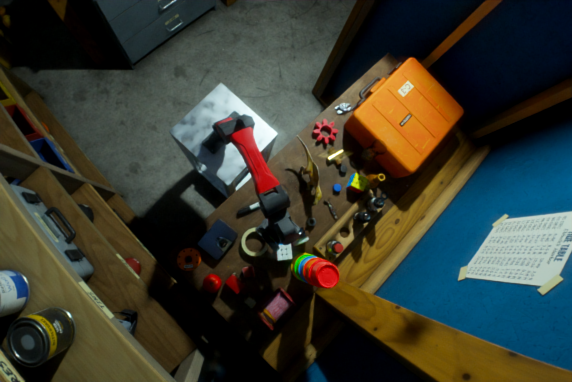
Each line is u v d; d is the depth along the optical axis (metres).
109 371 0.670
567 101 1.040
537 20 0.912
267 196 0.827
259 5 2.319
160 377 0.692
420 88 1.222
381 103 1.184
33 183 1.043
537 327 0.496
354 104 1.320
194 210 1.990
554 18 0.861
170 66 2.126
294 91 2.241
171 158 2.022
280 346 1.109
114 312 0.930
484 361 0.378
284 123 2.187
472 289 0.724
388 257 1.215
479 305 0.662
